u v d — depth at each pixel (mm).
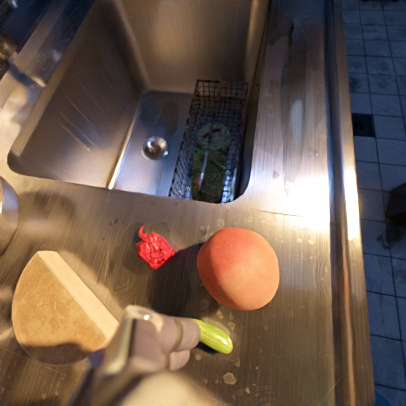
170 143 611
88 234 249
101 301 222
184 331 76
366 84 1396
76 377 200
